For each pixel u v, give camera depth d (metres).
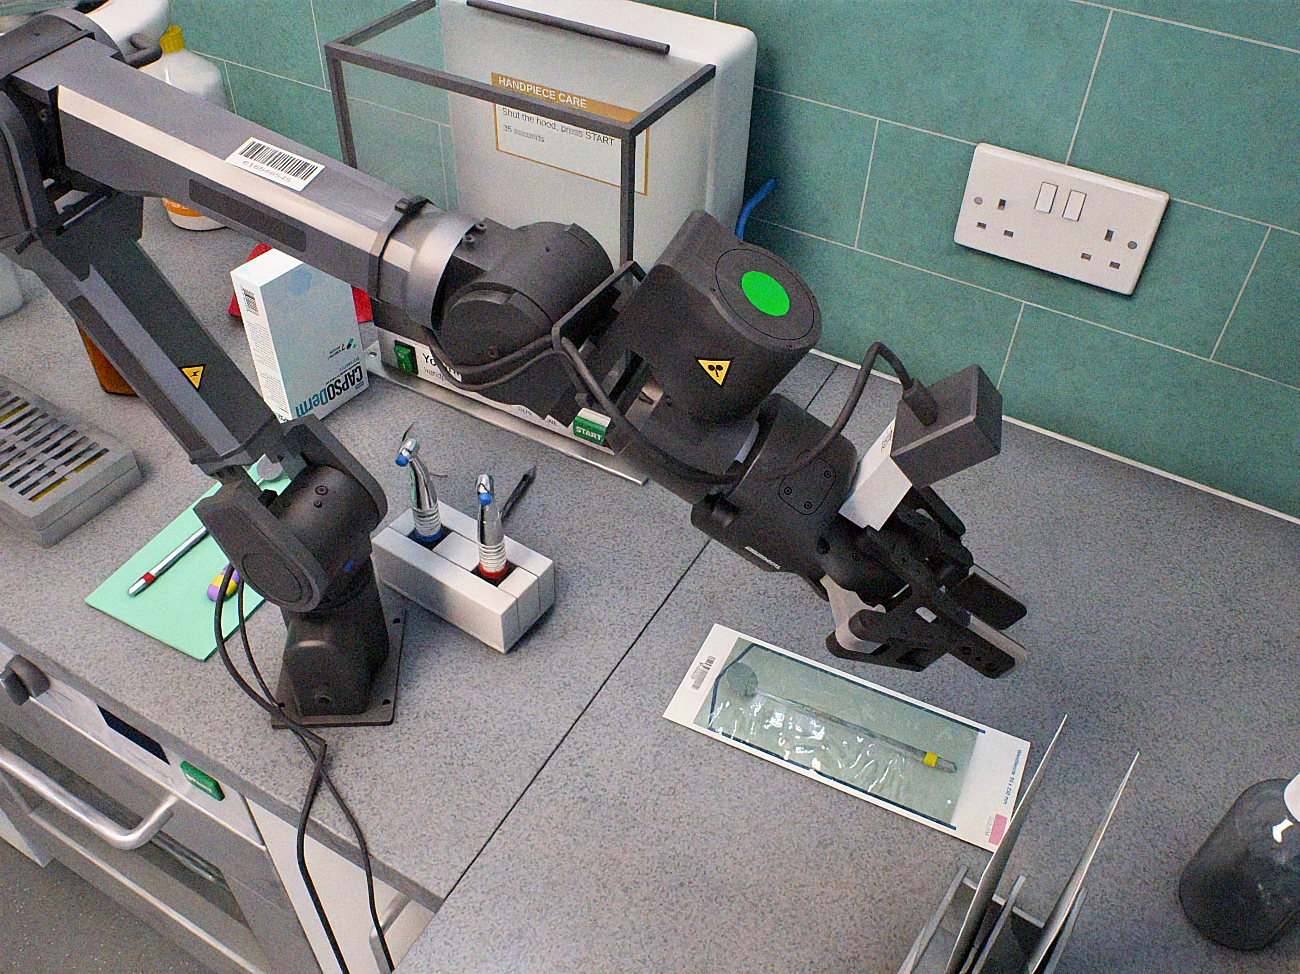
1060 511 0.893
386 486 0.890
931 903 0.646
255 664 0.689
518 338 0.469
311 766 0.701
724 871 0.658
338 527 0.663
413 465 0.734
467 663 0.764
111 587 0.799
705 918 0.636
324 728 0.722
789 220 0.967
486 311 0.466
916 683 0.764
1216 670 0.779
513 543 0.787
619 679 0.759
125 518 0.855
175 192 0.499
